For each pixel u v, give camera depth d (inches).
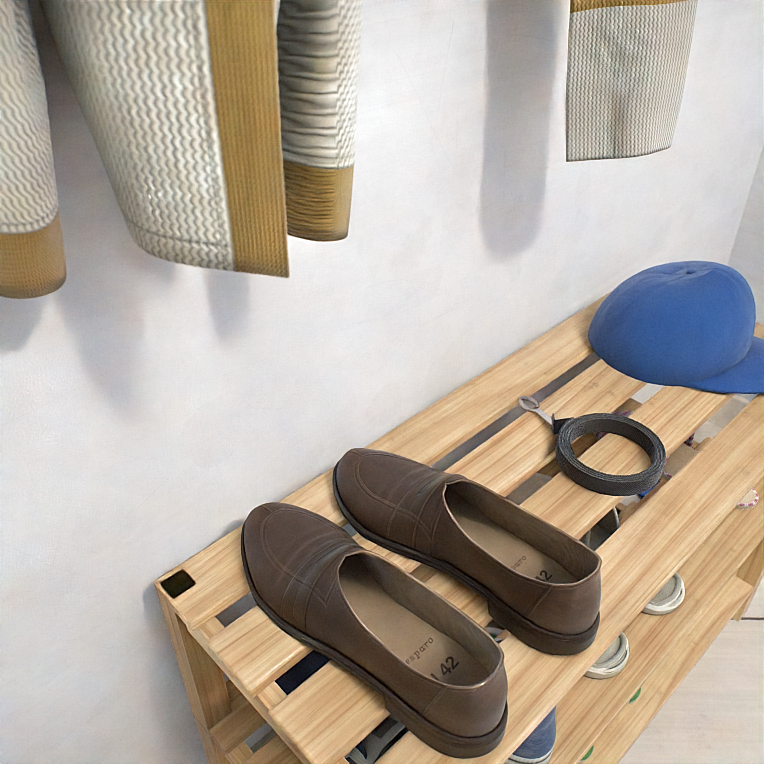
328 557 23.25
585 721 30.38
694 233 49.30
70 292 20.12
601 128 26.30
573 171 35.38
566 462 29.72
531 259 36.18
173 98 13.62
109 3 12.71
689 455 42.40
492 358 37.71
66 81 17.72
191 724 33.07
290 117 17.53
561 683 22.78
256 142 13.92
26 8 13.76
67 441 22.11
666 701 39.81
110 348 21.76
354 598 24.65
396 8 23.71
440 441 31.71
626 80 25.19
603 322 36.37
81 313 20.62
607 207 39.30
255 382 26.57
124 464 24.01
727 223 52.80
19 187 14.46
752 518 39.20
